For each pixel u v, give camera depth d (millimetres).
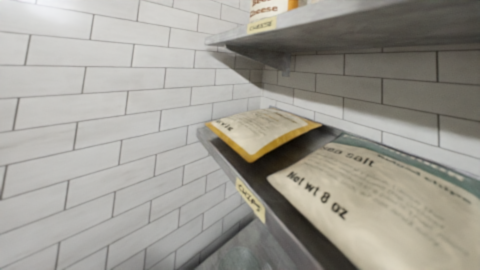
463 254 117
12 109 260
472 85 243
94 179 322
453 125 253
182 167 435
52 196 286
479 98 237
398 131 304
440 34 194
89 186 317
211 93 495
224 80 526
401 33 197
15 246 261
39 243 276
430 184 181
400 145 300
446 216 144
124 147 354
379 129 327
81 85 312
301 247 147
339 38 247
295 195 178
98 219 325
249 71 599
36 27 277
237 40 311
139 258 369
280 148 321
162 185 402
